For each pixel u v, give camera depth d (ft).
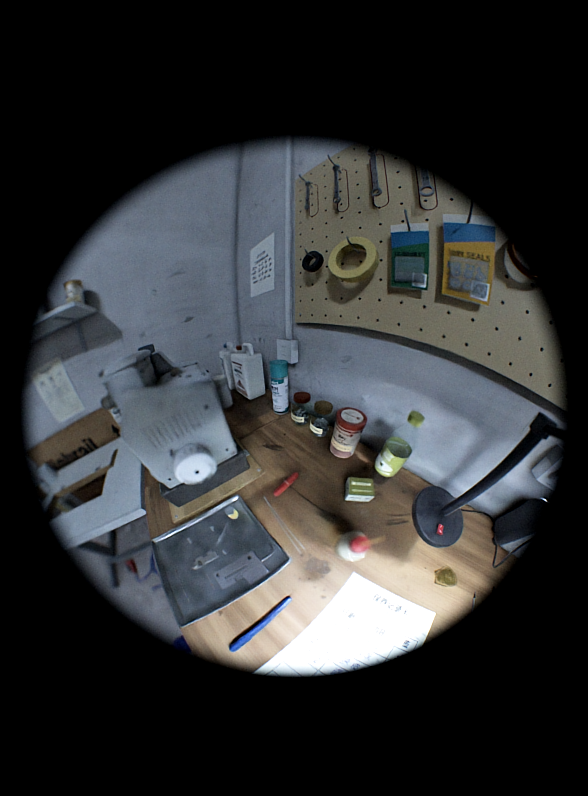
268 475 1.120
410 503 0.769
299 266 1.052
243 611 0.246
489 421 0.442
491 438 0.434
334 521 0.772
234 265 1.848
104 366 1.049
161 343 1.705
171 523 0.618
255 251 1.386
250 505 0.879
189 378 0.668
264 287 1.621
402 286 0.565
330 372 1.475
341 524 0.748
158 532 0.520
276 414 1.861
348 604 0.279
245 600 0.307
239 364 1.912
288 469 1.177
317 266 0.844
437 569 0.277
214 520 0.727
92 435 1.030
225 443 0.855
